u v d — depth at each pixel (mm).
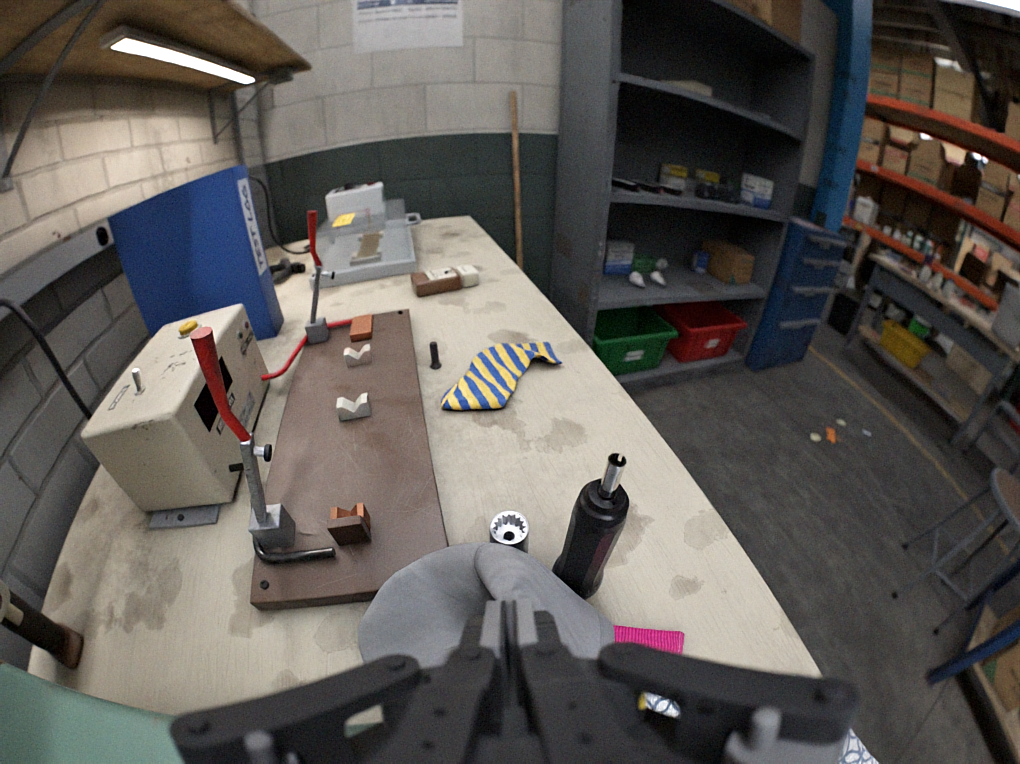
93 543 221
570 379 463
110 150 307
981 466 1205
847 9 874
